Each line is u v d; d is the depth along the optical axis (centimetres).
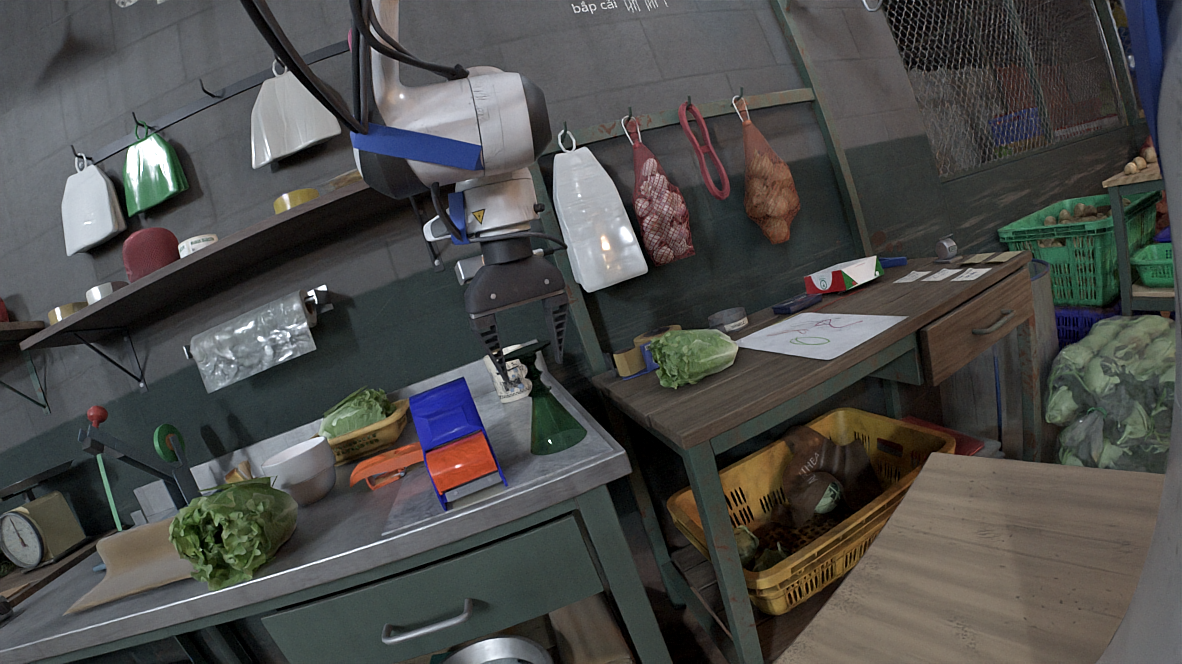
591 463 48.8
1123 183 82.9
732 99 110.2
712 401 65.6
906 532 22.6
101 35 75.2
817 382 62.3
